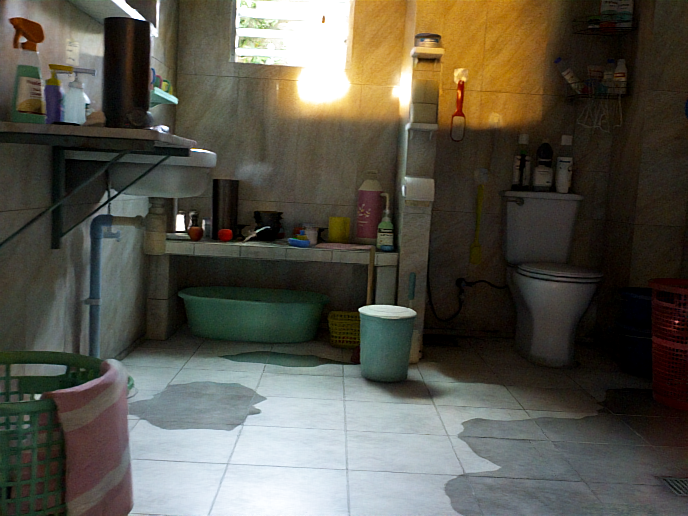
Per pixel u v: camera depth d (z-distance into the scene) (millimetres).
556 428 2399
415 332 3213
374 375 2844
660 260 3411
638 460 2148
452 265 3779
